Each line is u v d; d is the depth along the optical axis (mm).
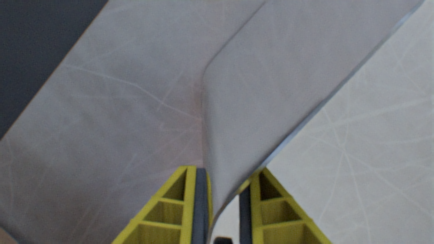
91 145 243
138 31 238
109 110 241
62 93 240
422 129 244
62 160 243
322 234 160
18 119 241
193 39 238
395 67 241
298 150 244
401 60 241
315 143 244
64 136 242
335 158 245
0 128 240
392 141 245
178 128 242
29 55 237
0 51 236
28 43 236
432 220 249
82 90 240
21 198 245
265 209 171
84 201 245
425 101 243
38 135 242
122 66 239
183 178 185
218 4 237
